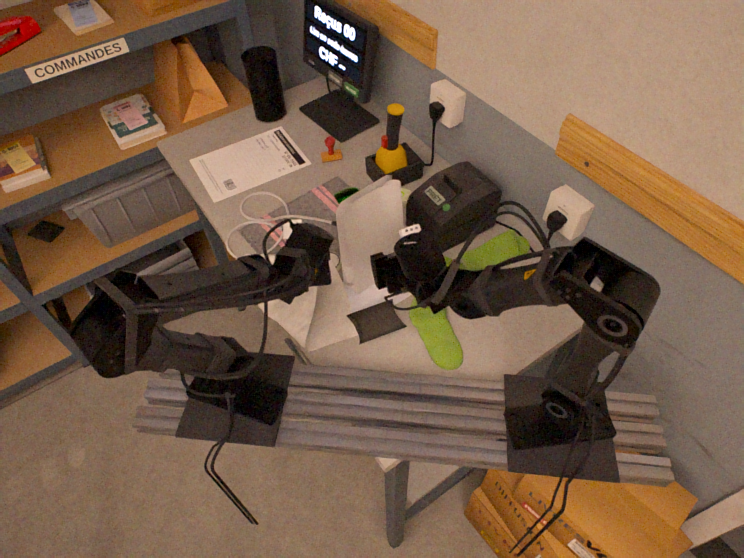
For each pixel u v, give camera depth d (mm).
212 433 977
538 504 1231
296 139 1583
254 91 1553
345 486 1826
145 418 1008
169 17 1474
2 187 1566
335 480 1839
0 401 2065
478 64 1207
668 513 1151
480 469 1847
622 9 862
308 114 1628
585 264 674
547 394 876
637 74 893
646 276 662
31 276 1843
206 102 1790
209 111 1797
